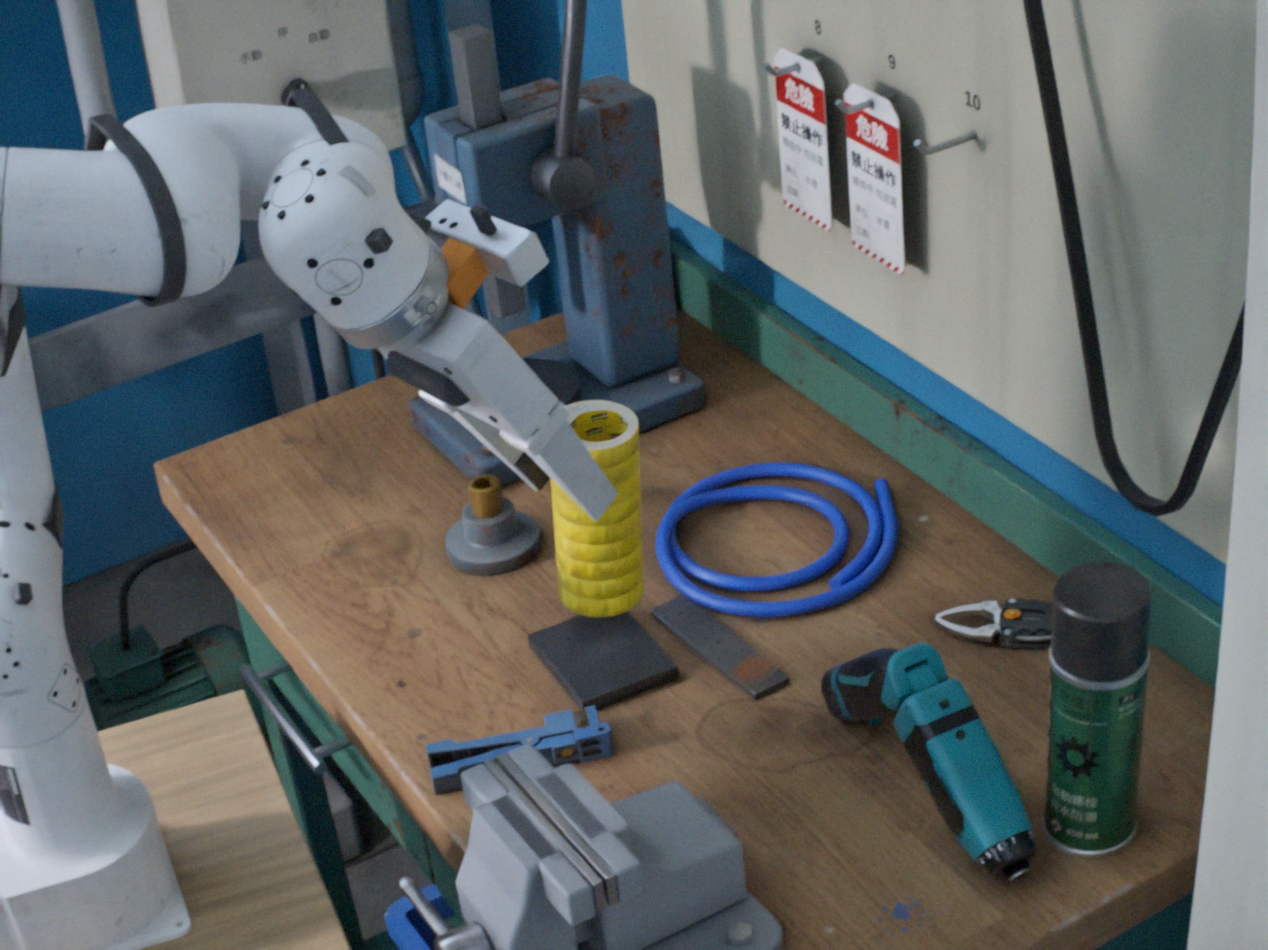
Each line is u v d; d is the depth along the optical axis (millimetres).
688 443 1920
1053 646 1365
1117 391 1554
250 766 1569
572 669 1644
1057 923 1382
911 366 1825
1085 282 1483
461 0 2195
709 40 1896
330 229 1192
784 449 1897
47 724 1332
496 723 1617
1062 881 1414
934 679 1458
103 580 3338
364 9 2015
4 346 1225
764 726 1584
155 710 2600
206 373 3300
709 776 1543
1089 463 1618
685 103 1978
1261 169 1030
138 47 3001
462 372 1255
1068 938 1390
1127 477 1516
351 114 2060
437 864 1705
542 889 1310
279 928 1422
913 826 1477
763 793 1522
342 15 2006
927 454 1813
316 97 1259
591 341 1940
